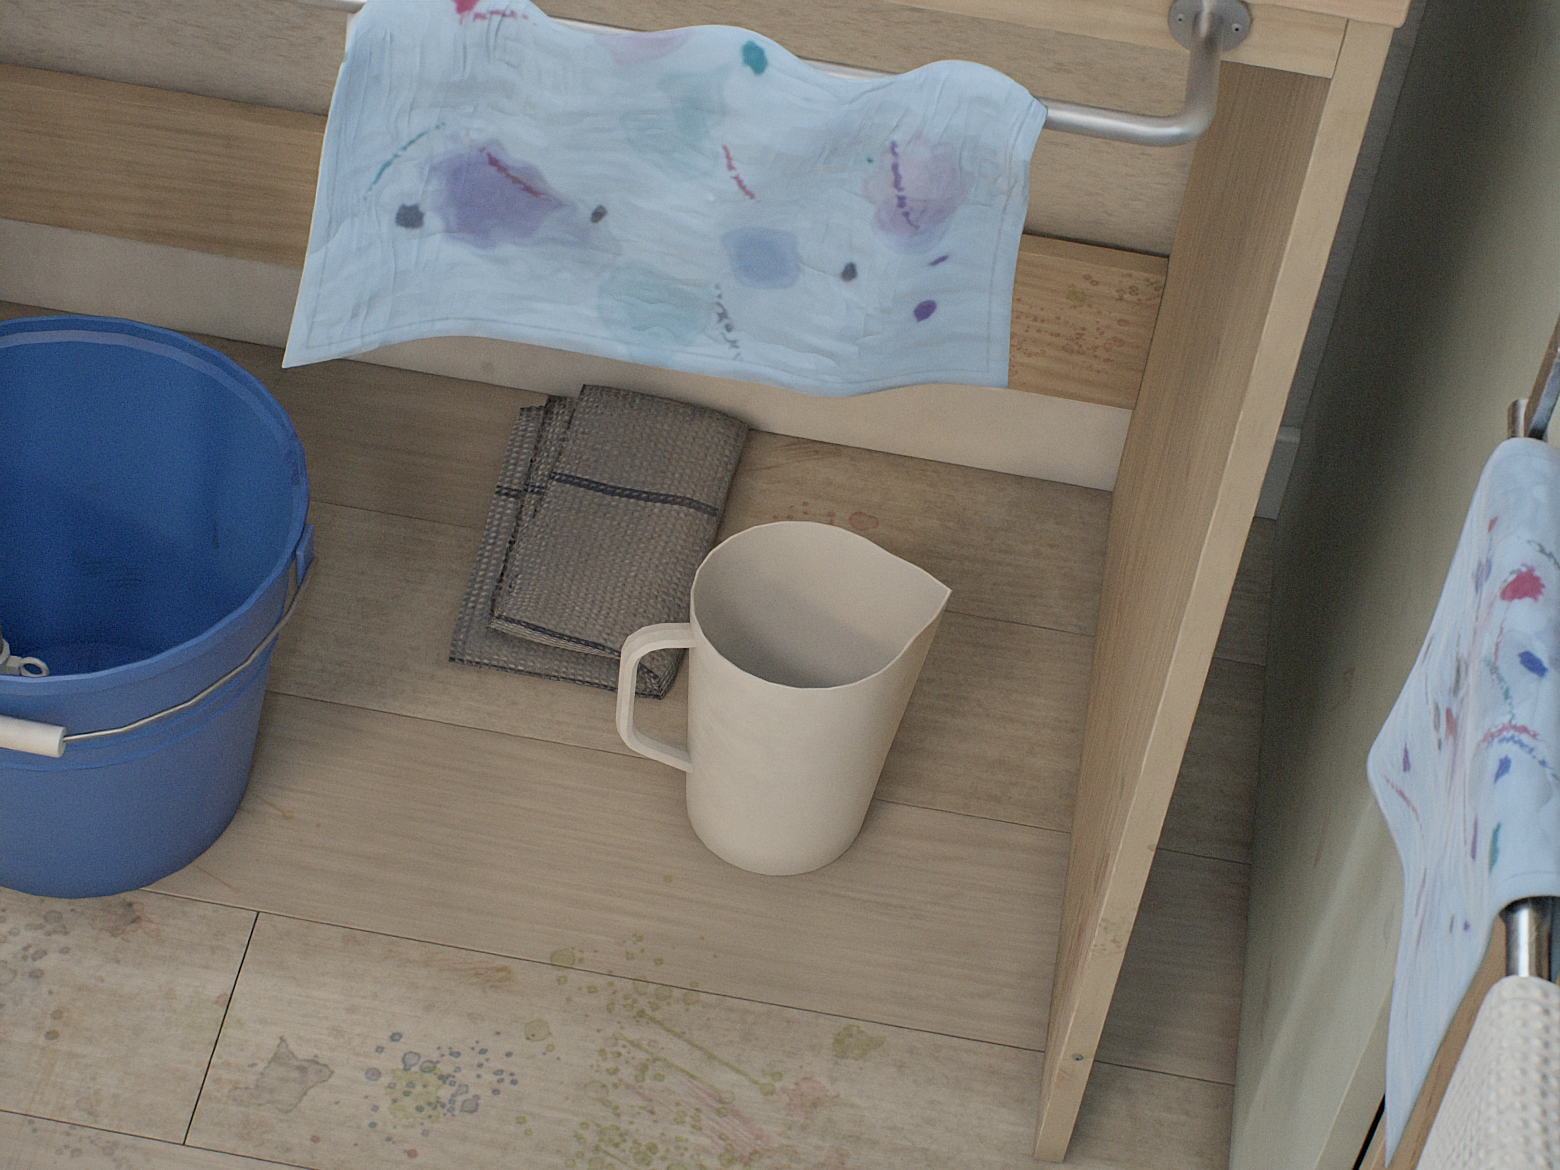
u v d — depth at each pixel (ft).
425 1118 6.034
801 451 7.282
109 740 5.822
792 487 7.205
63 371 6.259
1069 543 7.168
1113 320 6.814
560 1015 6.215
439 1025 6.175
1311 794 5.908
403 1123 6.022
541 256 4.213
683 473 7.069
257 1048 6.102
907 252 4.091
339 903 6.342
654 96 3.997
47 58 6.872
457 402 7.287
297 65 6.785
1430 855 3.651
